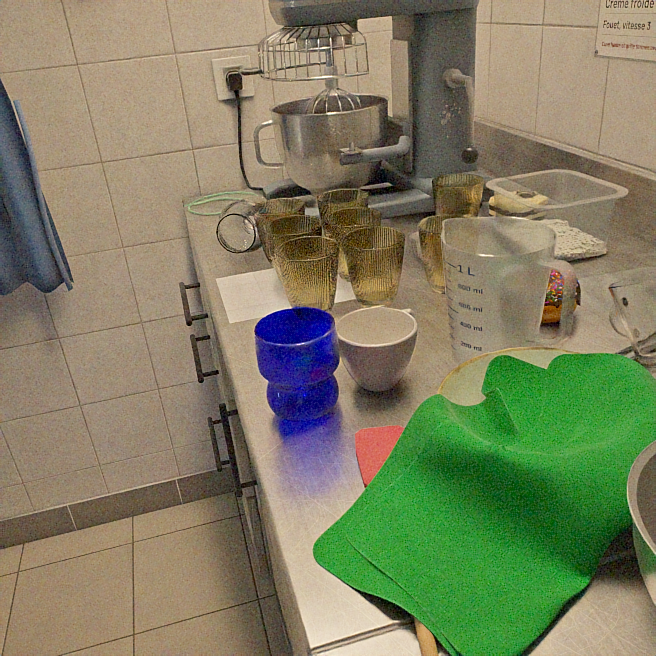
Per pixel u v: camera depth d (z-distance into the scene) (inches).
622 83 40.21
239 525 69.86
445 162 47.88
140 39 51.74
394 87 48.57
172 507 73.23
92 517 70.93
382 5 41.26
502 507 19.31
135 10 50.75
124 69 52.39
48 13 49.30
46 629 60.10
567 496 18.16
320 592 18.63
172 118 55.04
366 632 17.38
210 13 52.25
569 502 18.13
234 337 33.07
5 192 51.15
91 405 65.14
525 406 24.14
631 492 16.29
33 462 66.27
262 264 41.71
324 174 45.55
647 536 15.04
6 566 67.44
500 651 16.20
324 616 17.91
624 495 17.80
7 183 50.75
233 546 67.26
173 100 54.43
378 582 18.42
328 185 46.26
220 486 73.77
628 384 21.85
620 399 21.74
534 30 47.95
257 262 42.09
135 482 70.76
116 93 53.02
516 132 51.94
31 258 53.80
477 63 57.02
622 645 16.41
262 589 62.08
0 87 49.00
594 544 17.90
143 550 67.81
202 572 64.54
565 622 17.12
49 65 50.85
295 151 45.15
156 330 63.38
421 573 18.31
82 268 58.71
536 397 24.24
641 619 17.01
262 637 57.44
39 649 58.27
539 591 17.84
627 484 16.45
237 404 28.53
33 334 60.24
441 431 20.65
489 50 54.64
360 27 55.82
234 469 44.02
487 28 54.25
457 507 20.22
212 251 44.64
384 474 22.00
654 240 38.87
